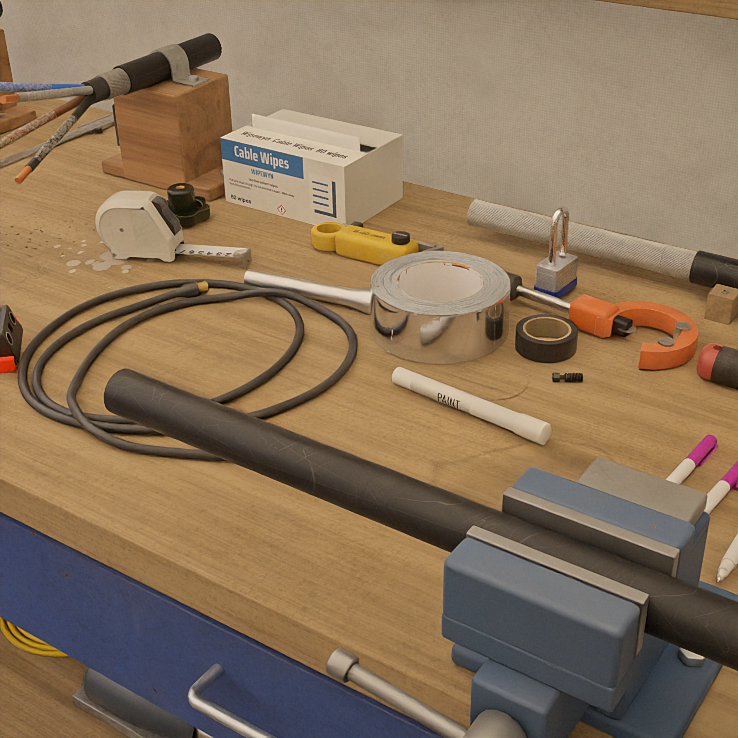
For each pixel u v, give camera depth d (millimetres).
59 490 860
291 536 810
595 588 578
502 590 582
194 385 981
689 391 959
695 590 580
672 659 685
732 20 1124
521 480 654
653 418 926
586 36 1217
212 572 779
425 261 1064
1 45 1518
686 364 995
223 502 844
